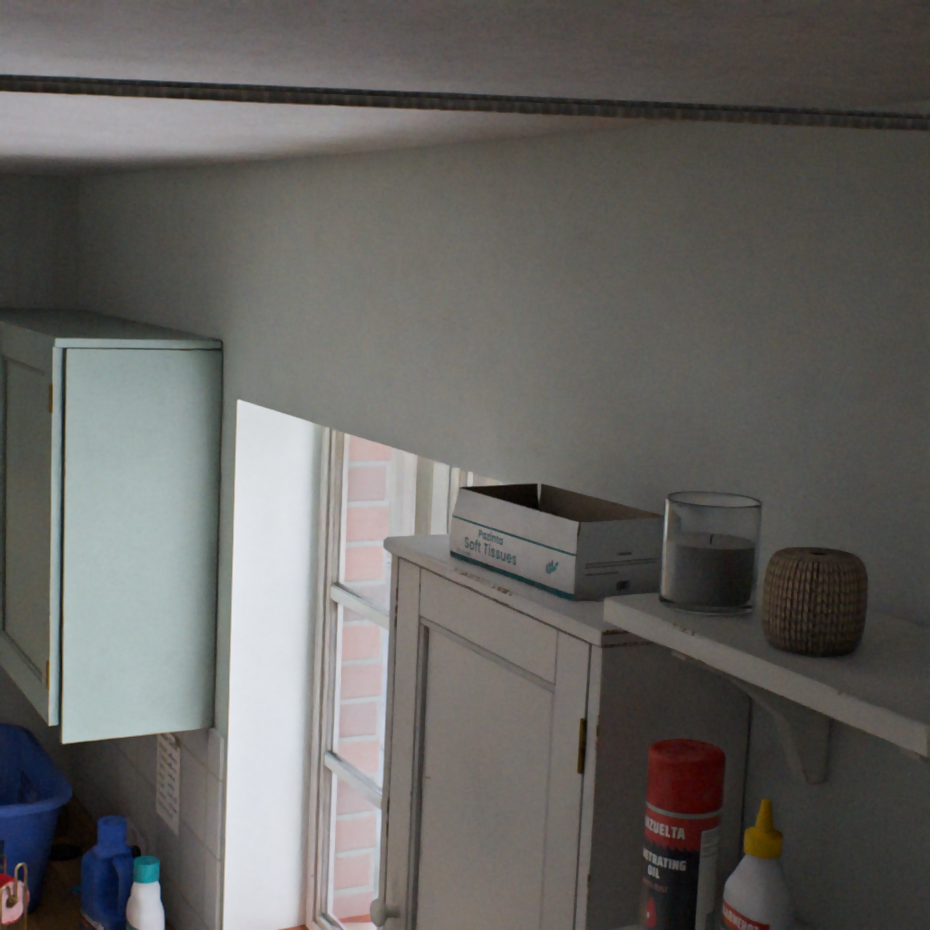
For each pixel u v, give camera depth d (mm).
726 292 1464
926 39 910
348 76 1244
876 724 1009
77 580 2690
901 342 1260
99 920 3005
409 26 952
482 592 1532
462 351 1943
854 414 1311
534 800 1483
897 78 1098
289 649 2808
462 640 1594
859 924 1319
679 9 842
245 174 2635
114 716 2756
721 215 1468
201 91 781
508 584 1517
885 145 1271
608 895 1395
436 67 1157
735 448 1457
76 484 2666
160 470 2732
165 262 3055
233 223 2695
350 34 999
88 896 3040
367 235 2193
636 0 819
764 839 1174
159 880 3157
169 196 3023
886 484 1279
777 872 1179
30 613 2868
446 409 1986
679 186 1527
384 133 1836
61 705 2714
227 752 2785
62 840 3667
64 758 3829
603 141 1646
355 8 890
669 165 1541
